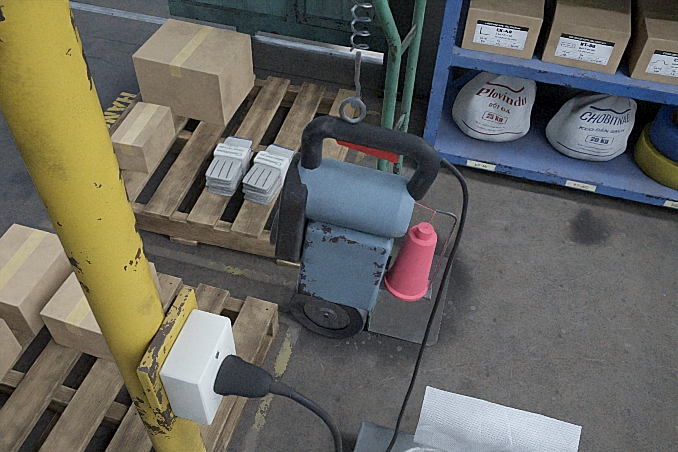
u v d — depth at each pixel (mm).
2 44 276
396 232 813
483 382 1895
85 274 400
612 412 1842
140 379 456
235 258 2190
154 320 463
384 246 840
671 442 1786
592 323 2054
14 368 1875
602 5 2069
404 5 2554
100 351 1722
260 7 3053
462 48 2141
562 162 2411
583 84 2064
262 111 2542
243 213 2154
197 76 2327
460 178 768
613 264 2228
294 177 800
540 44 2175
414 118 2761
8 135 2594
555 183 2386
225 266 2163
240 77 2495
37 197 2359
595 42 2001
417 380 1892
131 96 2801
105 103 2761
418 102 2842
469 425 1193
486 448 1217
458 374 1911
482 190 2464
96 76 2896
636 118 2633
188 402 485
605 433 1798
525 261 2224
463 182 771
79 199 351
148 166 2251
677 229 2355
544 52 2078
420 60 2715
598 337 2018
